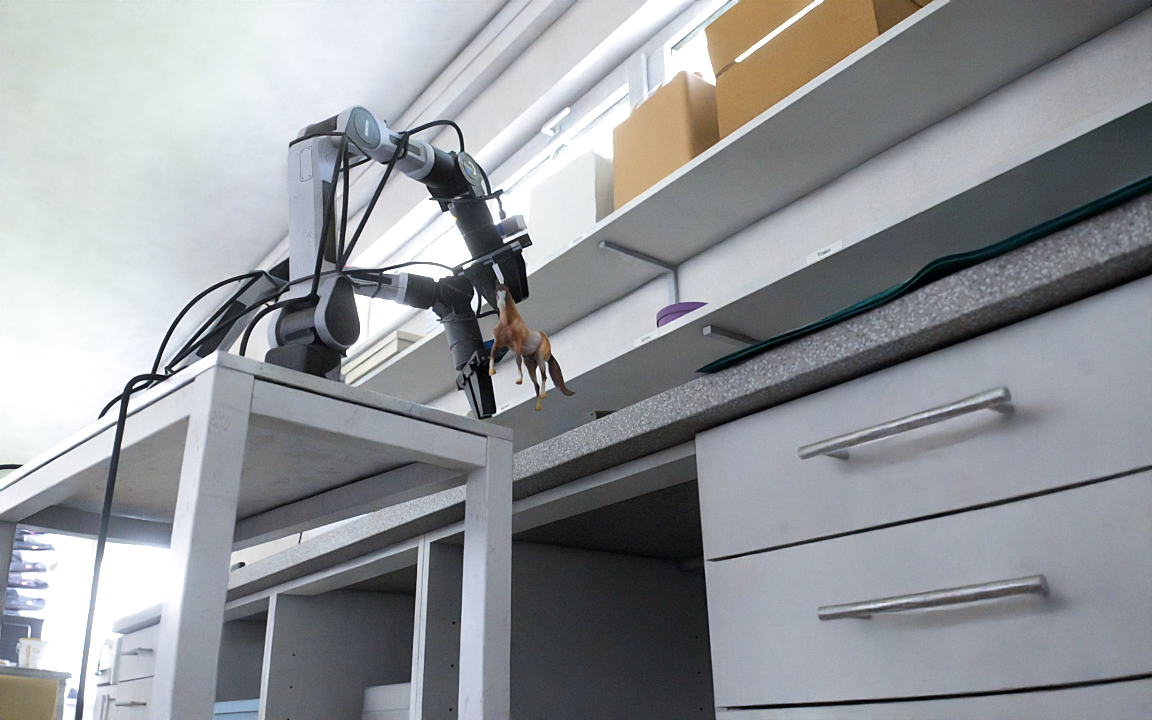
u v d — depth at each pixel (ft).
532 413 7.172
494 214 10.374
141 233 14.607
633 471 3.723
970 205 4.417
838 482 2.843
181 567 2.559
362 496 3.966
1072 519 2.264
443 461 3.360
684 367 6.317
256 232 14.655
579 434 3.736
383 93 11.552
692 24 8.340
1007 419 2.460
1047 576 2.282
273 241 14.928
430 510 4.584
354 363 9.550
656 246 6.877
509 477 3.496
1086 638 2.168
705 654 5.853
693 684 5.716
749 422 3.189
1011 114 5.157
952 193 4.348
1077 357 2.345
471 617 3.270
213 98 11.577
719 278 6.763
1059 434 2.339
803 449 2.794
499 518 3.403
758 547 3.036
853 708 2.631
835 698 2.686
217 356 2.782
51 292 16.424
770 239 6.438
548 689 5.081
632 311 7.506
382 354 9.063
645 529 5.050
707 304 5.523
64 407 22.060
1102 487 2.222
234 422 2.760
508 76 10.255
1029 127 5.049
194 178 13.217
